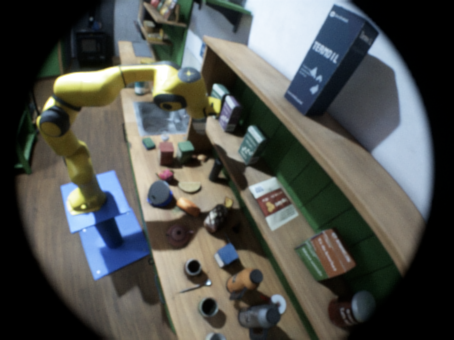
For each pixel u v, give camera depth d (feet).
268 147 2.957
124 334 3.888
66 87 1.580
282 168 2.764
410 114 1.358
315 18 1.941
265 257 3.387
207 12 4.030
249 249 3.400
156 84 1.888
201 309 2.291
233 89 3.549
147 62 7.022
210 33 4.064
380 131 1.623
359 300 1.509
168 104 1.908
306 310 1.737
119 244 5.160
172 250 2.985
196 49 4.819
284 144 2.663
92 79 1.645
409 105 1.349
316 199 2.328
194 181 4.033
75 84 1.594
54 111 1.639
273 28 2.516
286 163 2.683
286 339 2.539
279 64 2.560
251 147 2.667
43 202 5.215
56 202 5.387
